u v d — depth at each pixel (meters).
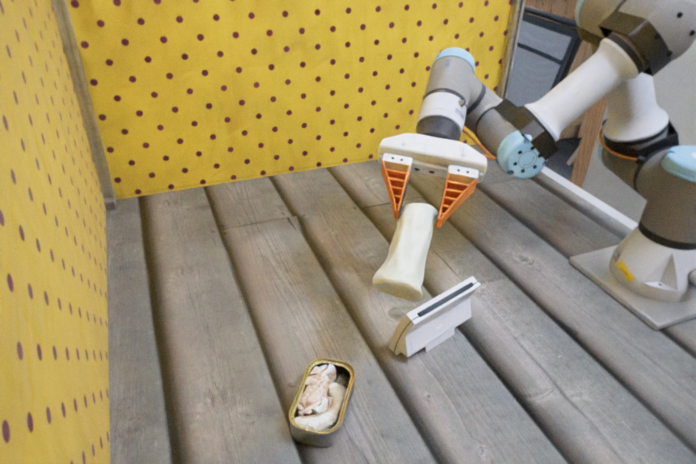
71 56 0.851
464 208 1.015
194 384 0.638
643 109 0.761
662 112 0.782
